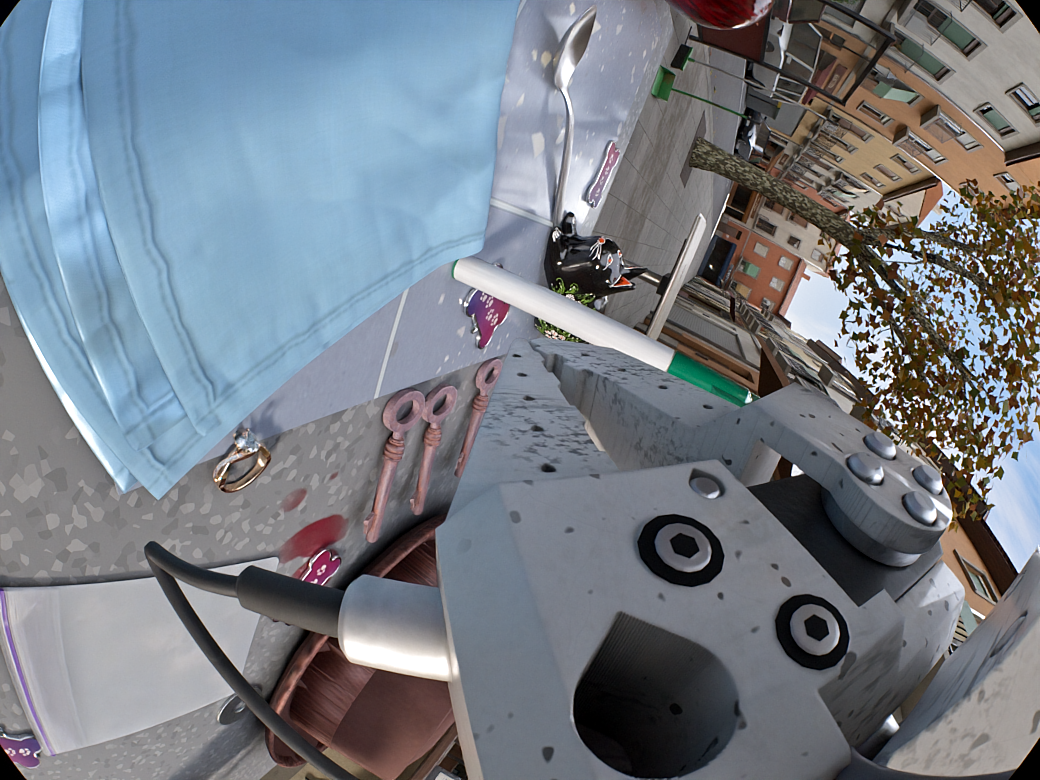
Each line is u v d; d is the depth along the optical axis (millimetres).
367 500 213
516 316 273
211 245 74
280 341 107
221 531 120
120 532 78
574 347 99
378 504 205
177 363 78
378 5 71
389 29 79
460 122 125
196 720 126
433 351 200
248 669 162
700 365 151
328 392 144
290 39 60
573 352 96
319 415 145
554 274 265
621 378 83
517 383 79
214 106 56
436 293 178
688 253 1621
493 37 109
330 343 131
